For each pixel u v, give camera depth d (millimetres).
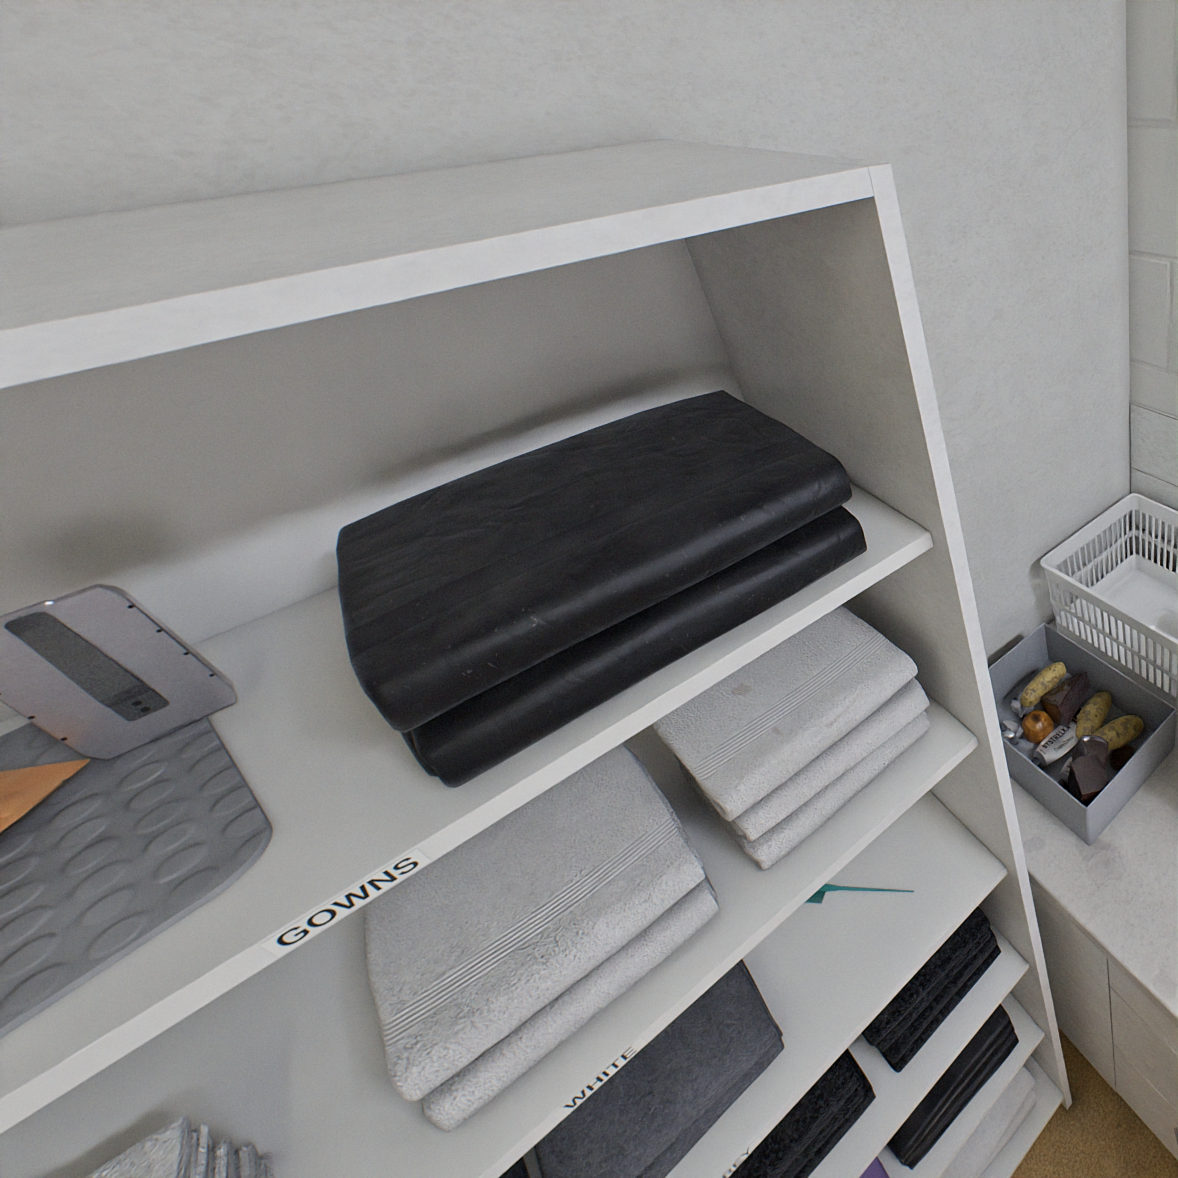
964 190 861
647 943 530
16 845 360
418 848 353
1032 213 960
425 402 541
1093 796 970
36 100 379
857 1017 743
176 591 477
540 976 478
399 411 531
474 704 376
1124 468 1385
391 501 546
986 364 995
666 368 665
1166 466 1320
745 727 598
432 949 496
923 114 783
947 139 817
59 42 378
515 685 384
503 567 405
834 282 474
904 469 535
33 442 413
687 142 562
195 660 412
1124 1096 1331
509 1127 469
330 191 428
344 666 463
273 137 444
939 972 904
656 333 648
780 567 471
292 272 244
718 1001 696
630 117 581
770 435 531
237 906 331
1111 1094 1448
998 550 1168
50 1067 280
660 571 409
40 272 269
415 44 476
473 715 371
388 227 309
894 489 567
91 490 435
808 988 769
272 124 442
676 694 433
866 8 695
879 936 810
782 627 477
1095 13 920
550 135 546
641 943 529
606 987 512
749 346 648
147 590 467
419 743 359
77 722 386
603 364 624
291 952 572
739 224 344
